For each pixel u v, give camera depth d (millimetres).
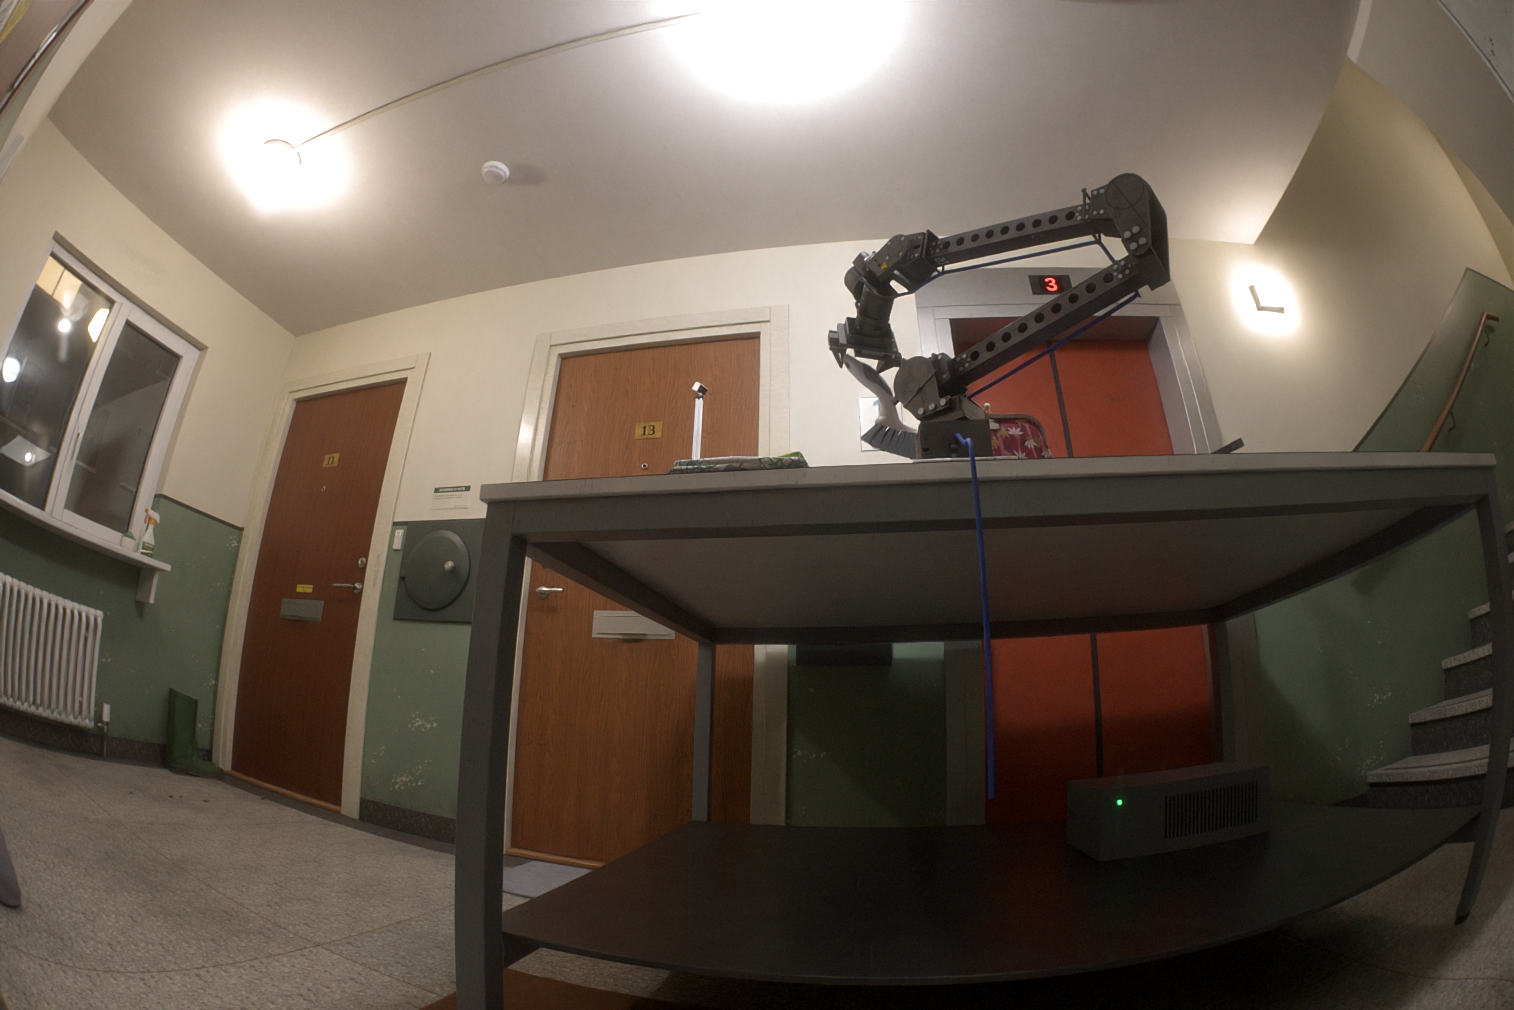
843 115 1964
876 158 2144
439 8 1482
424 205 2337
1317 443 1910
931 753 1898
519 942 765
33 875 465
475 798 752
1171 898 761
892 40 1655
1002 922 801
